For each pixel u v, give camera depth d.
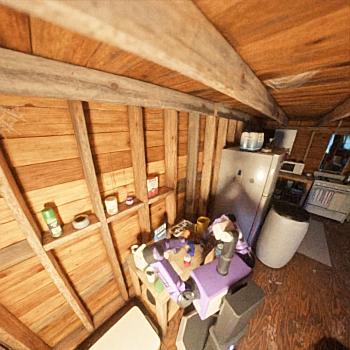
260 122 3.091
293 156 3.566
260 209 1.813
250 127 2.931
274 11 0.319
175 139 1.299
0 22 0.332
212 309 0.655
